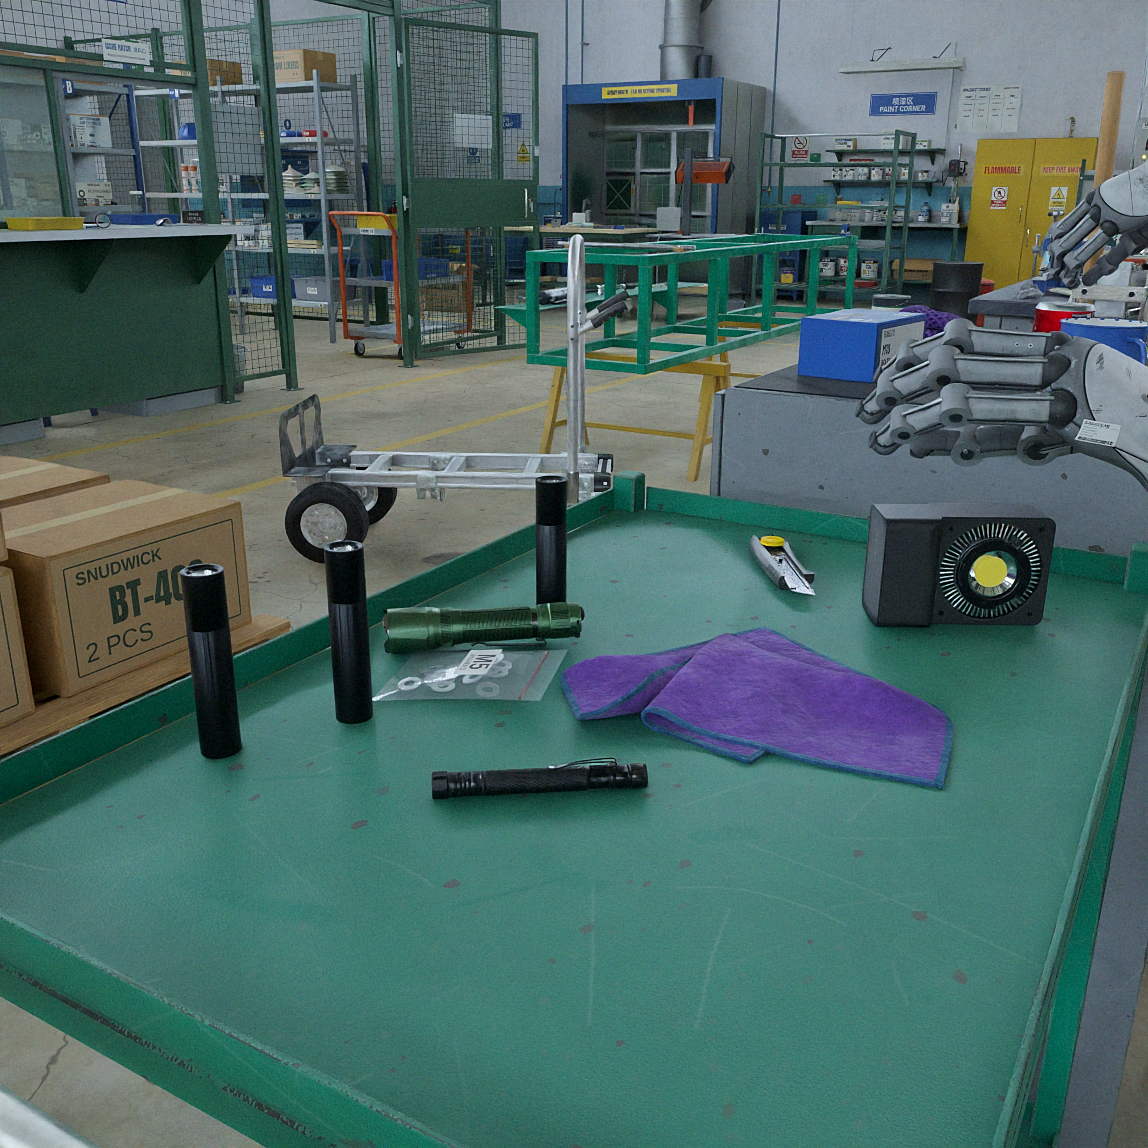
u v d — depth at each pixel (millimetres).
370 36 8260
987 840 610
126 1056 477
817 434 1260
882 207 9196
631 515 1222
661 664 802
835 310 6375
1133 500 1113
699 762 692
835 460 1258
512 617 850
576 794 654
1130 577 991
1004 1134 388
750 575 1032
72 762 677
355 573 707
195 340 5937
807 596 979
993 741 721
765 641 873
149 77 5432
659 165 12924
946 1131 420
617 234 10366
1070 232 1238
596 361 4340
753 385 1309
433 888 565
